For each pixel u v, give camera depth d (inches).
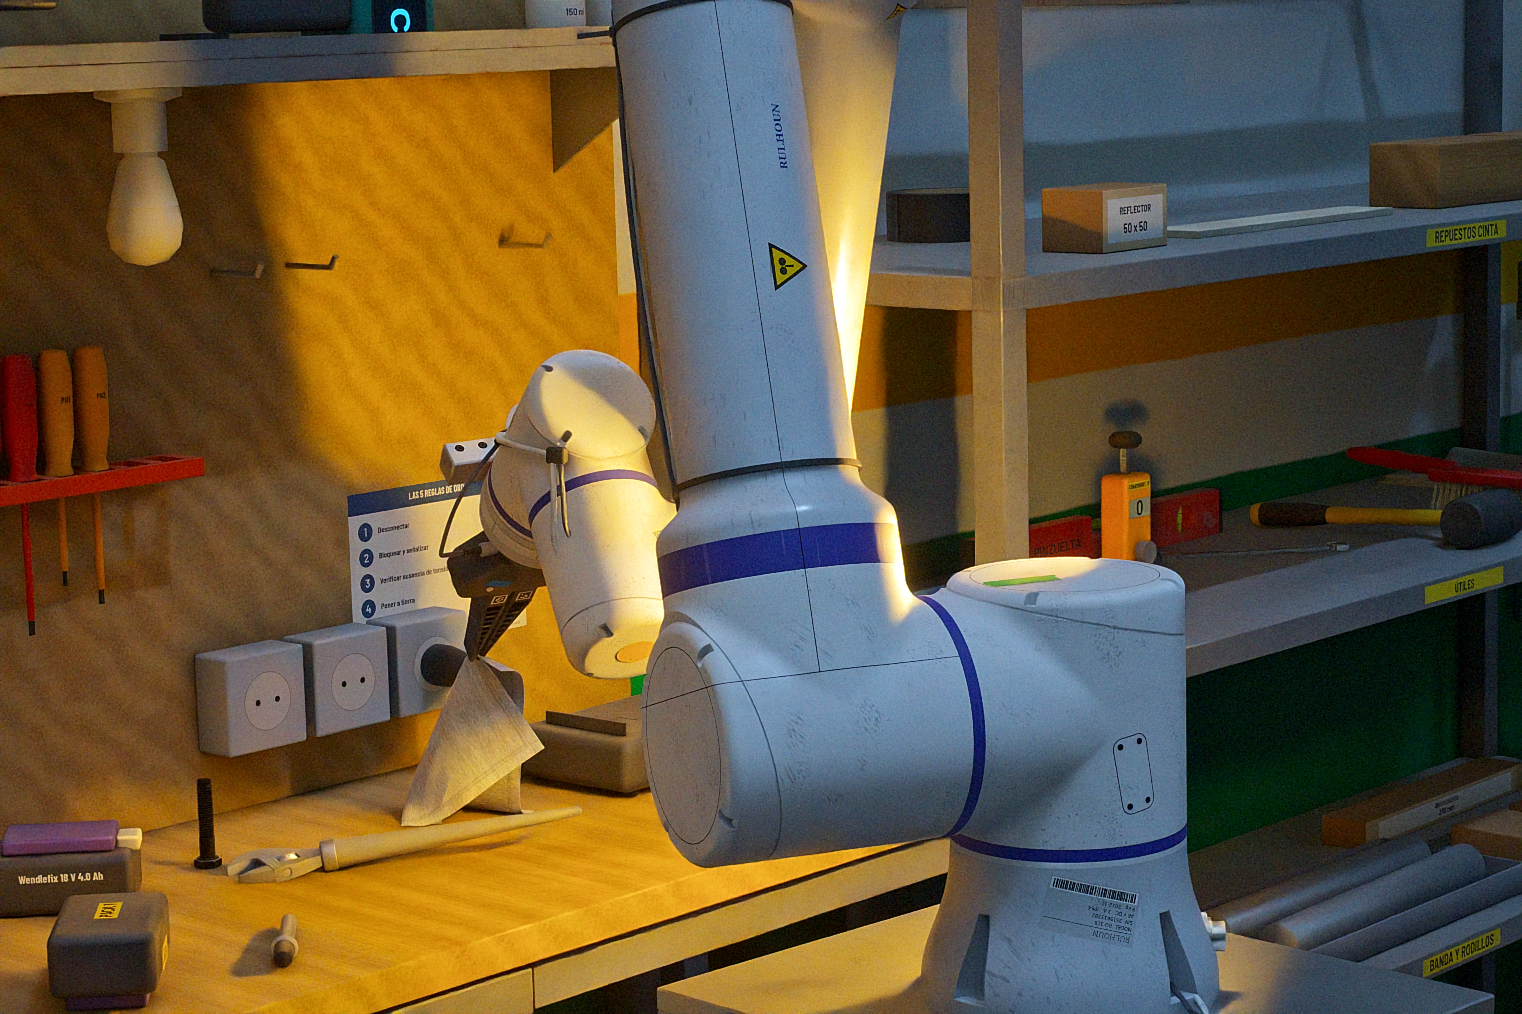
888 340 137.50
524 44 110.14
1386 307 165.76
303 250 113.17
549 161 121.37
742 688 81.27
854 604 82.60
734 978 90.85
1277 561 142.37
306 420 113.89
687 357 84.33
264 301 112.11
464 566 104.27
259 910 100.41
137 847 101.09
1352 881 144.99
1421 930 141.76
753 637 82.18
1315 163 159.96
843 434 84.64
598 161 123.22
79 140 106.00
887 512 84.27
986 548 116.36
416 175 116.66
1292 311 159.56
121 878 100.24
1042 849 85.41
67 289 106.14
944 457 140.86
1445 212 140.71
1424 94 166.74
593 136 119.95
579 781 113.99
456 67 108.00
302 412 113.73
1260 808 161.09
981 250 114.81
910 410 138.94
